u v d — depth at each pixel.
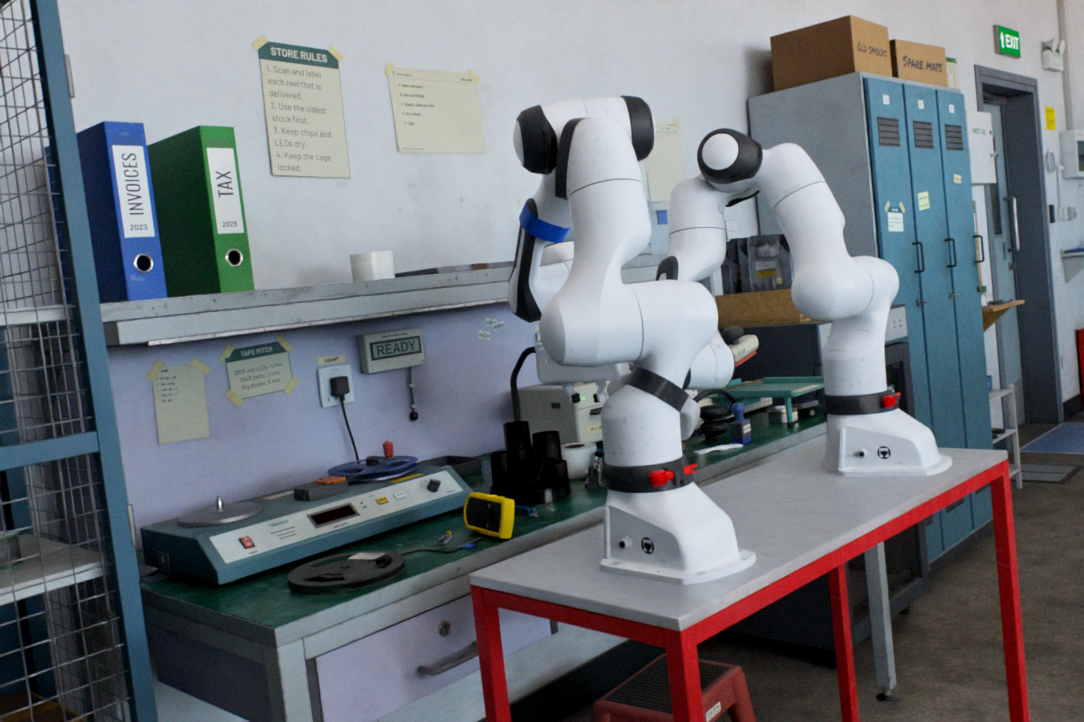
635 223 1.353
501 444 2.545
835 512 1.517
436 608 1.503
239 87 2.099
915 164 3.513
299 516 1.663
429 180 2.474
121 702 1.418
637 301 1.336
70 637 1.808
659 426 1.337
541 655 2.702
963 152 3.853
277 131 2.158
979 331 3.906
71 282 1.394
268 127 2.143
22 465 1.324
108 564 1.413
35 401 1.779
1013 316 6.123
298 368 2.115
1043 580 3.395
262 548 1.575
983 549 3.803
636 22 3.120
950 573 3.572
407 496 1.808
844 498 1.597
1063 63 6.398
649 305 1.333
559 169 1.401
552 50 2.826
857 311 1.767
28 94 1.790
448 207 2.516
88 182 1.677
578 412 2.378
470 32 2.595
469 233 2.566
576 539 1.529
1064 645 2.849
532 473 1.954
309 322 1.876
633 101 1.479
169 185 1.832
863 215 3.309
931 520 3.495
